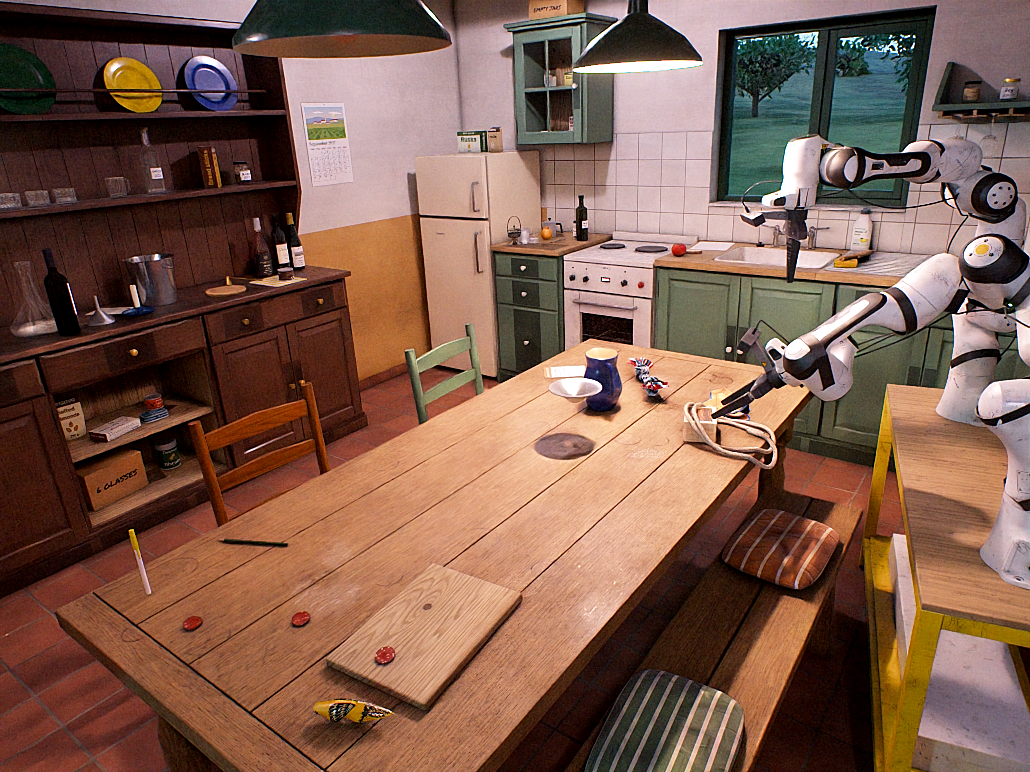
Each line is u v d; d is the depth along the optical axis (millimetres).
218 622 1273
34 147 2796
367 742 1010
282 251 3592
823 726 1909
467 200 4175
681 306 3574
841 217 3555
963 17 3025
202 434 1812
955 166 1772
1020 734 1566
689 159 3929
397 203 4461
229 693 1110
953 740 1559
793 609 1696
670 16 3755
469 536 1502
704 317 3518
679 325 3615
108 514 2943
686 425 1872
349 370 3772
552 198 4549
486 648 1180
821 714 1947
